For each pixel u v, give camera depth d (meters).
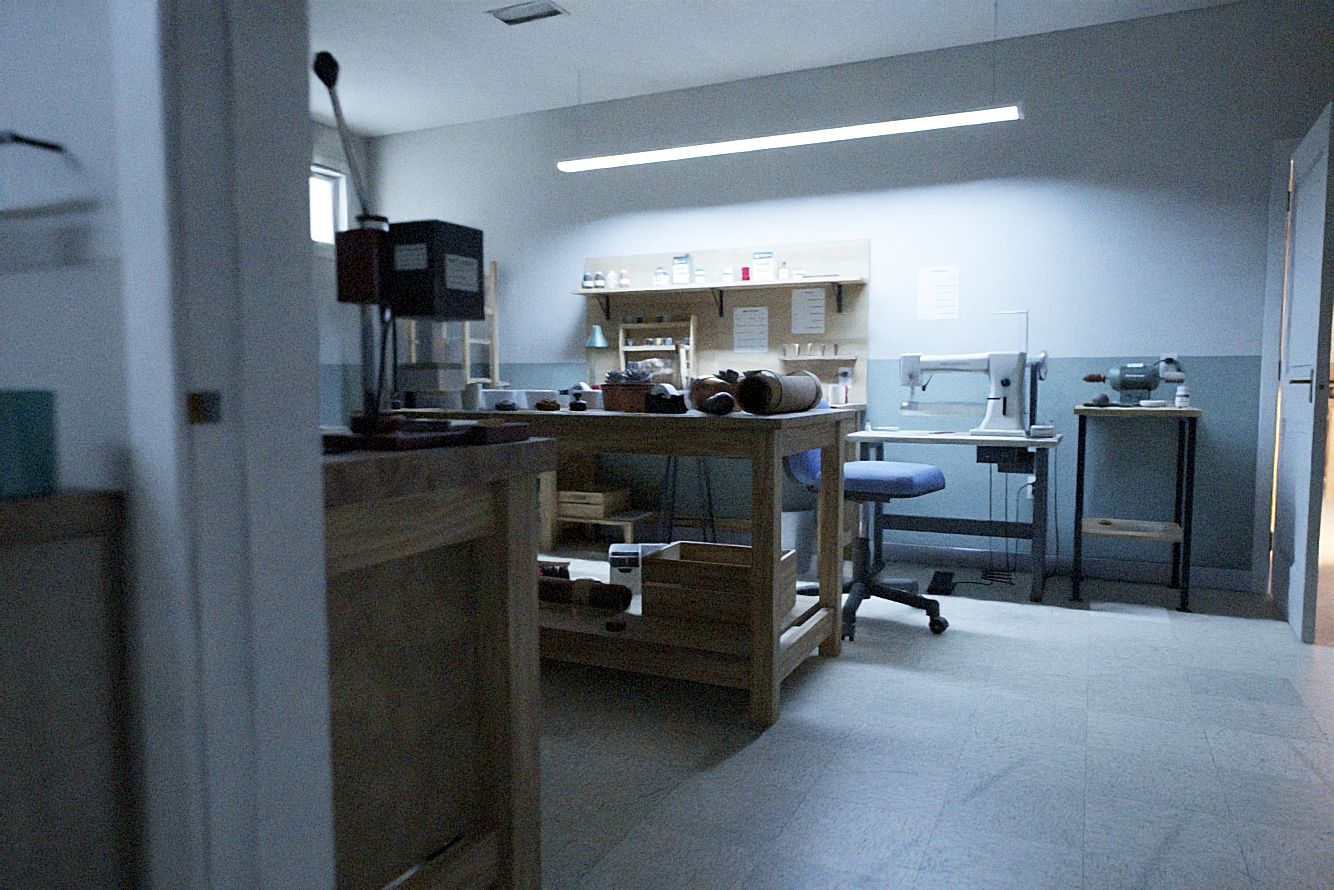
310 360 0.924
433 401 3.329
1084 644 3.407
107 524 0.842
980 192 4.648
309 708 0.938
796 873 1.825
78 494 0.823
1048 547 4.623
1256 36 4.090
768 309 5.170
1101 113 4.382
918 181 4.778
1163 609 3.927
